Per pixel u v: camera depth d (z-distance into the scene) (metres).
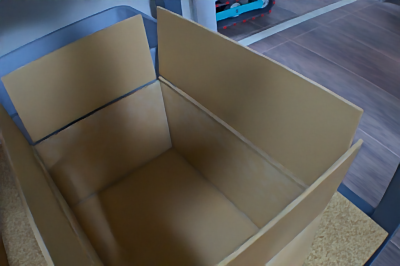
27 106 0.338
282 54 0.966
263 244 0.179
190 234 0.406
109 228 0.421
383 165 0.627
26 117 0.343
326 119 0.240
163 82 0.427
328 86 0.835
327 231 0.392
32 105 0.342
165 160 0.501
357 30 1.064
